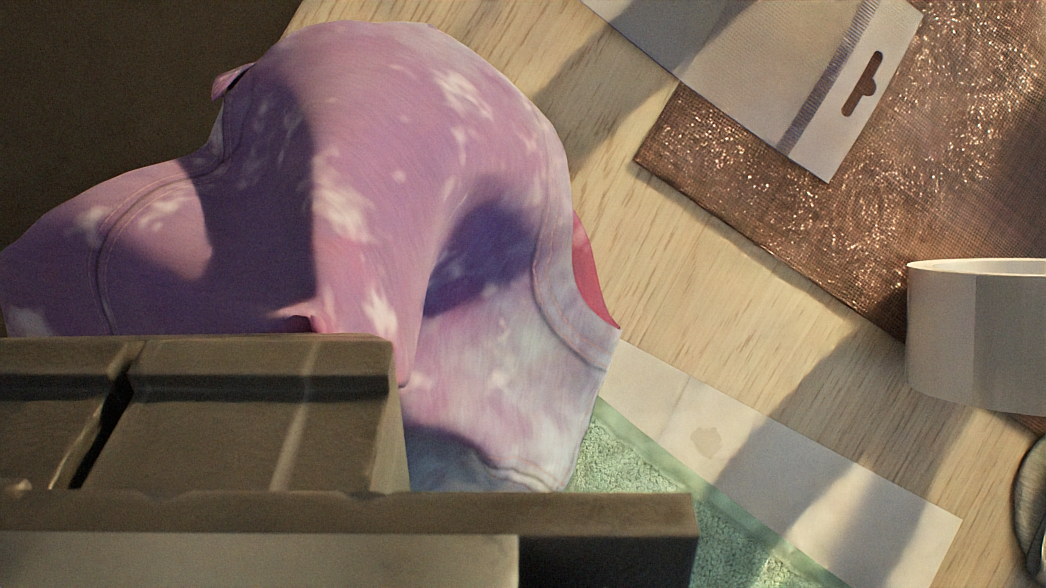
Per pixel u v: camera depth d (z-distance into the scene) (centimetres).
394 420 7.9
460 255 28.0
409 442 29.4
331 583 5.5
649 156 31.5
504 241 28.4
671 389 32.6
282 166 22.2
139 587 5.5
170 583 5.5
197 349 7.8
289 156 21.7
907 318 31.9
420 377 28.0
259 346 7.8
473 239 27.6
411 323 21.1
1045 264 33.4
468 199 25.2
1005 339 27.2
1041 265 33.5
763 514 34.0
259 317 17.2
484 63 28.7
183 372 7.5
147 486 6.7
